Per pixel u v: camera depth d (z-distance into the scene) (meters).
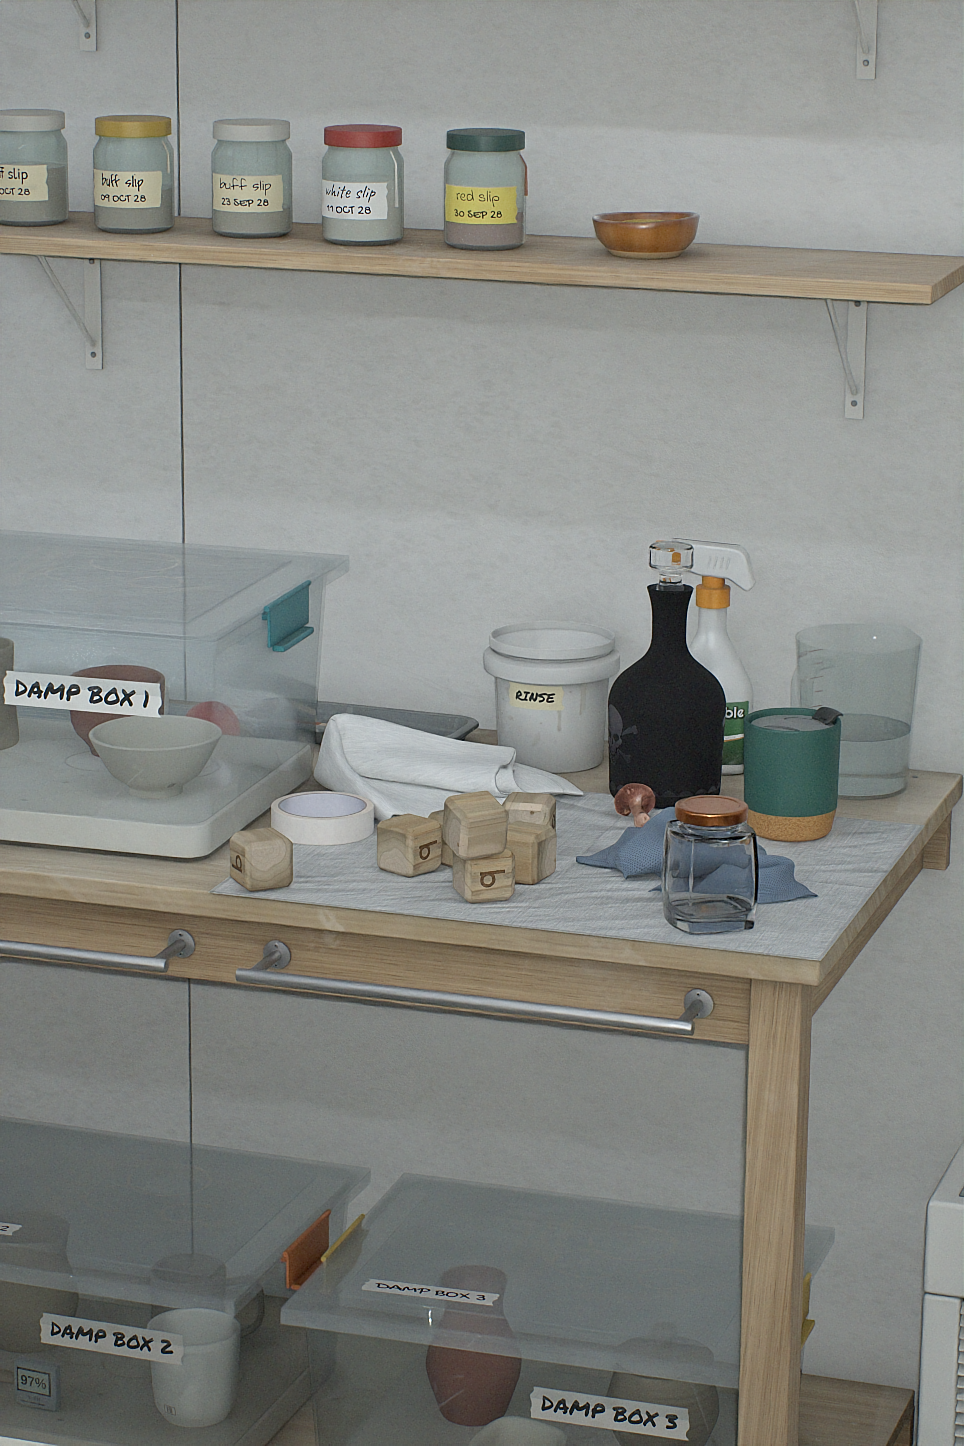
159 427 3.741
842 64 3.429
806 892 3.161
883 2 3.403
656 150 3.506
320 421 3.683
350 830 3.304
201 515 3.750
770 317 3.510
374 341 3.644
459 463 3.647
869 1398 3.704
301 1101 3.876
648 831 3.227
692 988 3.085
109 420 3.757
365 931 3.130
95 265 3.714
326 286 3.646
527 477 3.627
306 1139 3.885
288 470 3.707
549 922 3.090
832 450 3.522
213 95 3.636
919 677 3.549
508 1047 3.784
